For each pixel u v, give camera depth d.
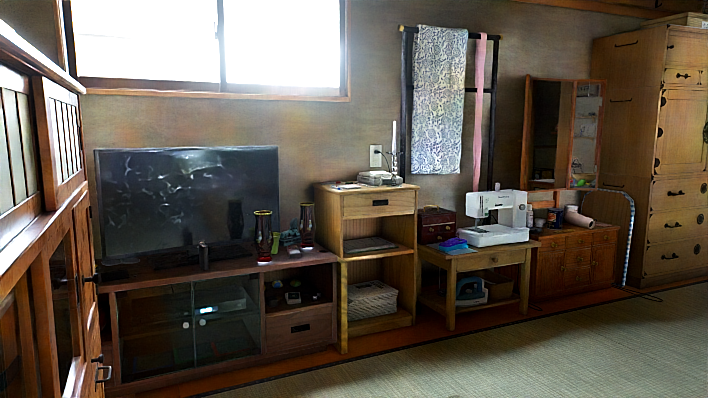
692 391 1.817
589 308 2.622
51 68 0.655
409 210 2.275
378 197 2.191
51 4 1.871
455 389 1.810
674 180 2.919
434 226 2.436
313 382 1.857
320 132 2.417
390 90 2.556
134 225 1.834
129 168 1.799
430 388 1.816
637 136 2.880
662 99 2.764
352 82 2.455
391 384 1.843
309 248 2.142
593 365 2.000
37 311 0.596
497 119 2.897
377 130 2.555
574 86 2.944
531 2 2.870
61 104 0.852
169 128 2.110
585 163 2.993
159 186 1.864
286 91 2.329
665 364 2.019
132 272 1.806
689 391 1.816
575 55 3.099
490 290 2.478
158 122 2.088
